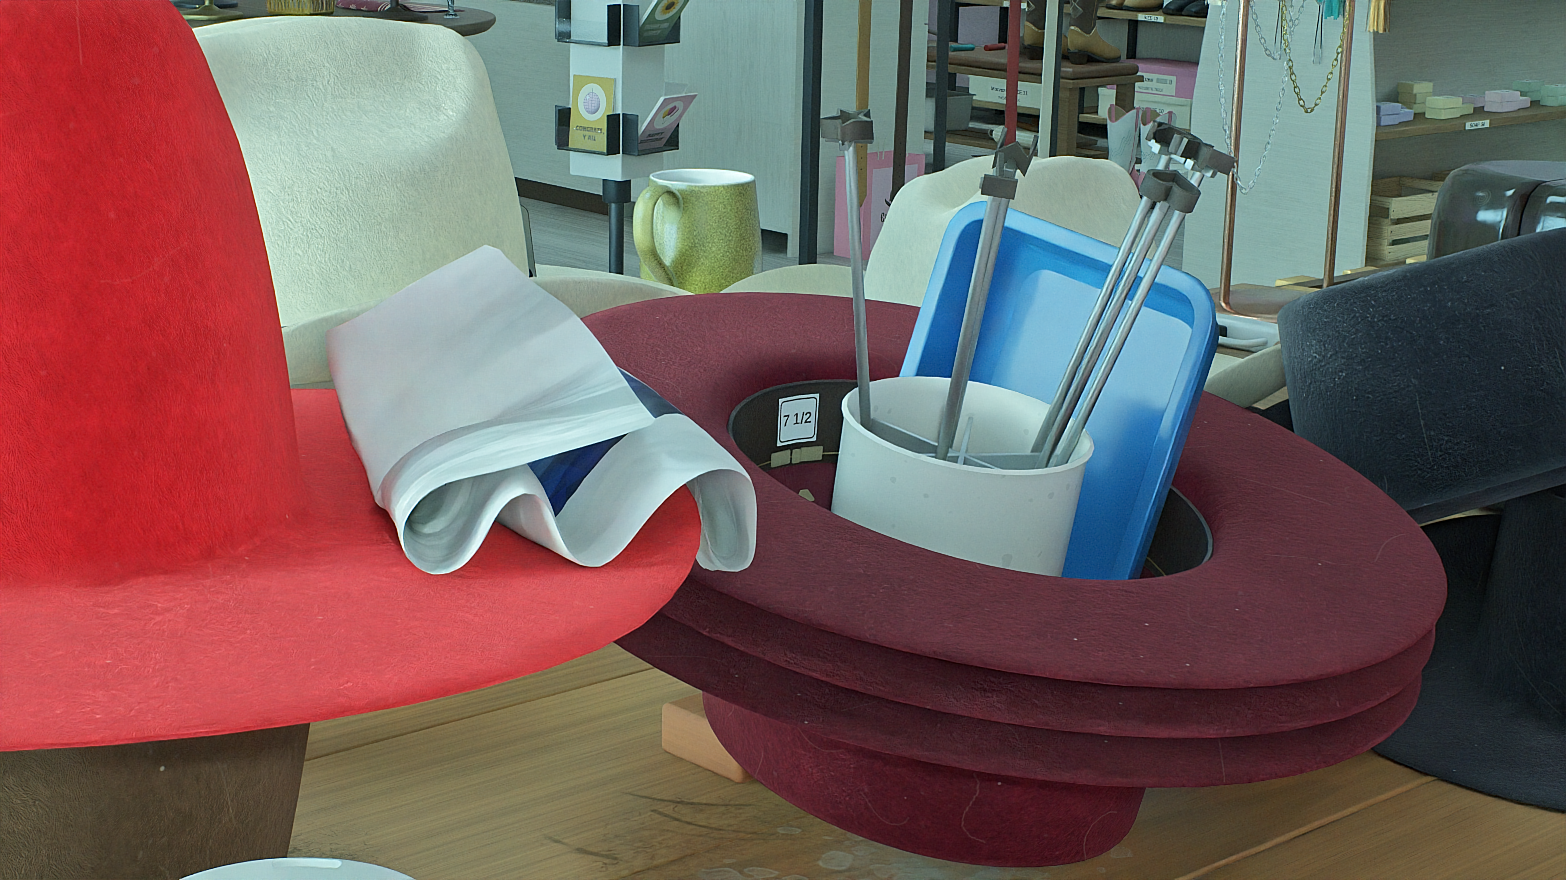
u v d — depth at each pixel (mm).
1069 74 8497
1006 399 955
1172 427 937
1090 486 999
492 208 1165
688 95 5030
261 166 1094
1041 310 1016
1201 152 886
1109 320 860
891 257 1361
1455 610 1227
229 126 628
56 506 563
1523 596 1088
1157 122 902
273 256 1097
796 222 7409
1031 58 8761
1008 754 805
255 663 516
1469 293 1115
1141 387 986
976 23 11154
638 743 1044
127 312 575
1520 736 1061
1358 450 1131
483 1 8416
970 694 801
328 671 515
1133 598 844
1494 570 1122
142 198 582
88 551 567
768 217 7475
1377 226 6669
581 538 620
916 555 852
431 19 6382
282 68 1124
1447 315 1114
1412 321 1118
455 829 952
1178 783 804
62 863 592
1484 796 1008
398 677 516
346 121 1129
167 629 535
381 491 644
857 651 819
